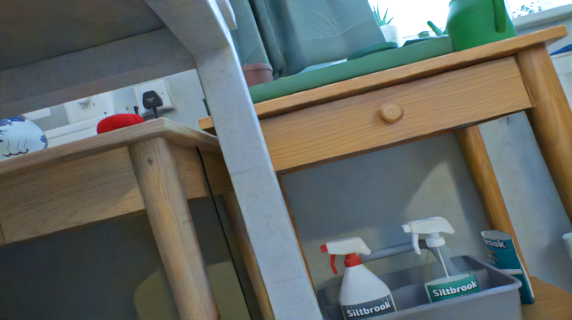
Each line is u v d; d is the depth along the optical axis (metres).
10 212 0.561
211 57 0.413
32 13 0.331
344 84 0.620
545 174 1.011
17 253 1.085
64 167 0.560
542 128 0.636
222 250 1.049
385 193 1.033
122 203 0.551
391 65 0.626
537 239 1.001
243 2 0.910
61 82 0.416
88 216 0.553
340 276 1.026
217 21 0.348
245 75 0.681
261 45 0.893
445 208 1.021
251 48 0.930
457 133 0.986
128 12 0.369
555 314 0.715
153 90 1.033
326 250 0.739
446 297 0.702
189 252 0.533
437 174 1.028
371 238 1.027
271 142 0.653
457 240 1.013
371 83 0.618
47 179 0.560
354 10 0.910
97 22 0.372
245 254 0.987
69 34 0.381
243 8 0.916
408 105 0.643
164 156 0.550
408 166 1.034
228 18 0.435
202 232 1.056
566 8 0.987
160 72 0.438
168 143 0.584
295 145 0.650
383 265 1.021
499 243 0.800
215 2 0.381
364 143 0.643
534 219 1.005
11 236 0.558
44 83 0.417
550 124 0.621
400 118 0.615
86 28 0.378
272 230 0.397
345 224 1.034
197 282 0.531
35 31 0.360
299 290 0.391
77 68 0.417
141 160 0.545
